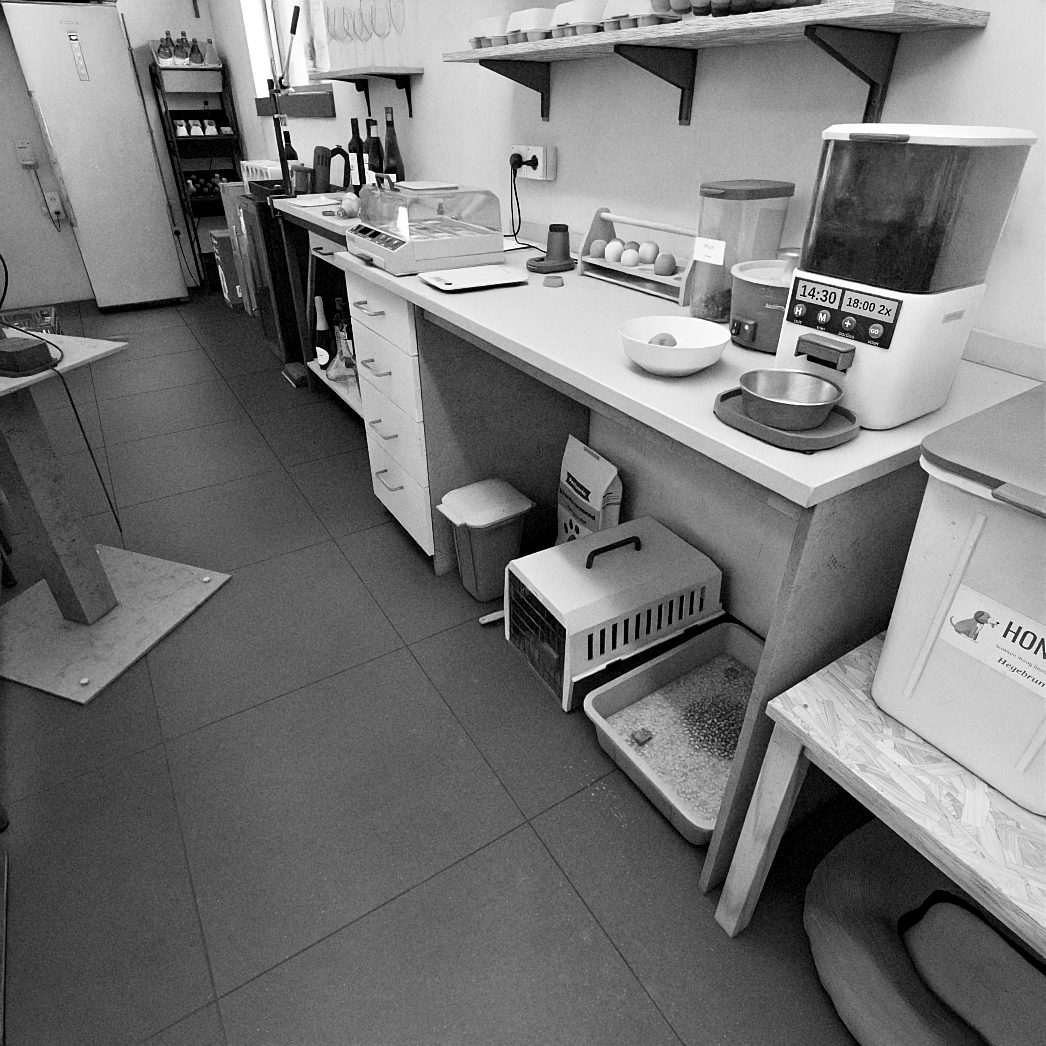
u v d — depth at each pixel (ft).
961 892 3.746
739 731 4.729
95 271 14.426
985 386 3.197
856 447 2.606
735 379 3.255
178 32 14.831
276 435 9.449
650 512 6.355
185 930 3.744
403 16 7.642
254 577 6.594
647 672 4.992
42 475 5.238
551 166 6.043
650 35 3.792
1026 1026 3.167
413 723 5.038
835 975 3.304
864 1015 3.171
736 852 3.443
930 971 3.394
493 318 4.180
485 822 4.338
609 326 4.036
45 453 5.231
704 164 4.676
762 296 3.451
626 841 4.227
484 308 4.388
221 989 3.490
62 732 4.937
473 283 4.756
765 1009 3.421
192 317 14.790
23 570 6.674
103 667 5.464
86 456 8.873
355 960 3.621
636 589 4.966
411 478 6.233
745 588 5.546
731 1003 3.446
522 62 5.619
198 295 16.540
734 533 5.474
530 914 3.838
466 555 6.060
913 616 2.504
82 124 13.181
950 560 2.302
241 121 15.265
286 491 8.072
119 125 13.504
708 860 3.785
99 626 5.897
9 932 3.717
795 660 3.029
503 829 4.296
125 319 14.667
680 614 5.982
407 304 5.148
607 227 5.186
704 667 5.340
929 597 2.419
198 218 16.658
